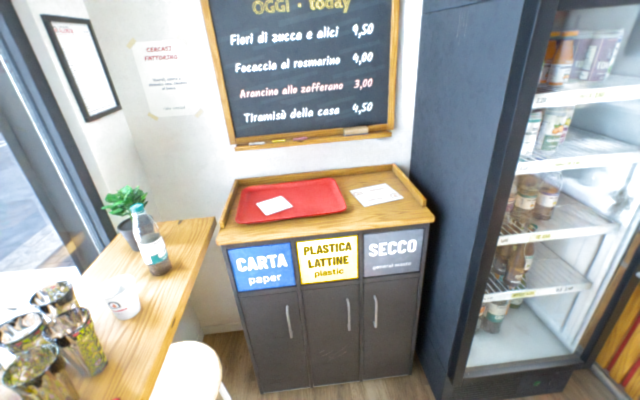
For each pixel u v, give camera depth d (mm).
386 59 1314
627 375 1390
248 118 1380
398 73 1353
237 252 1159
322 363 1506
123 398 609
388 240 1193
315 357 1480
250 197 1373
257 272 1212
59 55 980
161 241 905
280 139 1427
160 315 793
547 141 971
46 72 976
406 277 1286
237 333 1983
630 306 1328
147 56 1239
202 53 1252
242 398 1617
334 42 1267
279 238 1115
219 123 1388
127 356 693
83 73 1091
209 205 1574
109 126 1222
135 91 1297
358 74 1333
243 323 1330
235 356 1837
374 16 1236
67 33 1031
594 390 1526
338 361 1509
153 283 906
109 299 741
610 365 1467
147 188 1472
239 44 1241
